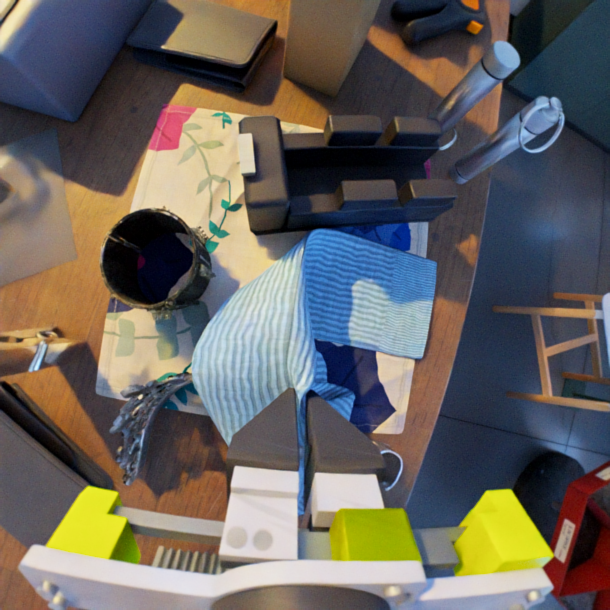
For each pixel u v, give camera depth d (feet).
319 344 0.677
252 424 0.366
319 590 0.185
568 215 4.520
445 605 0.218
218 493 0.615
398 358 0.697
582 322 4.343
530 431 4.006
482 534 0.254
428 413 0.699
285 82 0.737
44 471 0.510
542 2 3.781
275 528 0.251
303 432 0.485
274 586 0.188
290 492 0.279
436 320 0.725
